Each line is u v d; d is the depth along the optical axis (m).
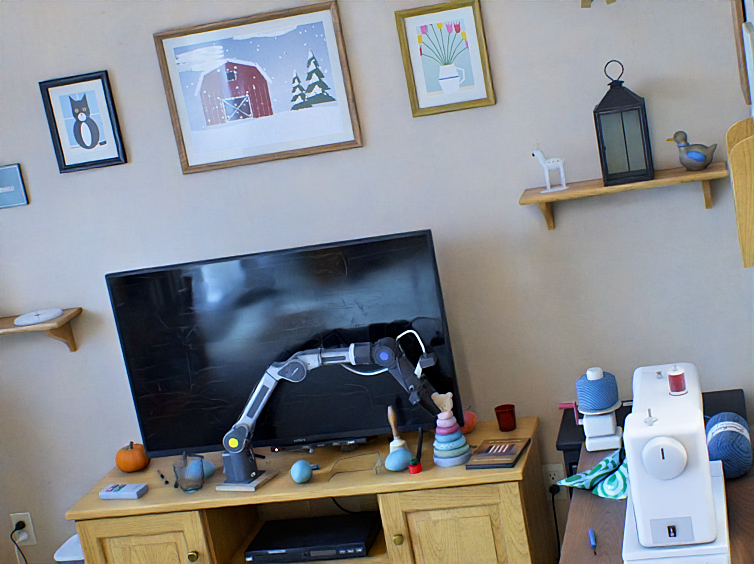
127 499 3.959
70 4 4.062
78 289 4.294
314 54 3.934
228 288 3.896
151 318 3.971
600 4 3.744
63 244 4.265
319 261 3.818
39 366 4.392
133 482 4.096
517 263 3.976
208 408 4.006
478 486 3.665
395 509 3.733
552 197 3.744
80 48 4.090
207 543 3.892
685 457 2.317
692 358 3.939
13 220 4.280
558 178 3.889
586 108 3.823
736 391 3.796
